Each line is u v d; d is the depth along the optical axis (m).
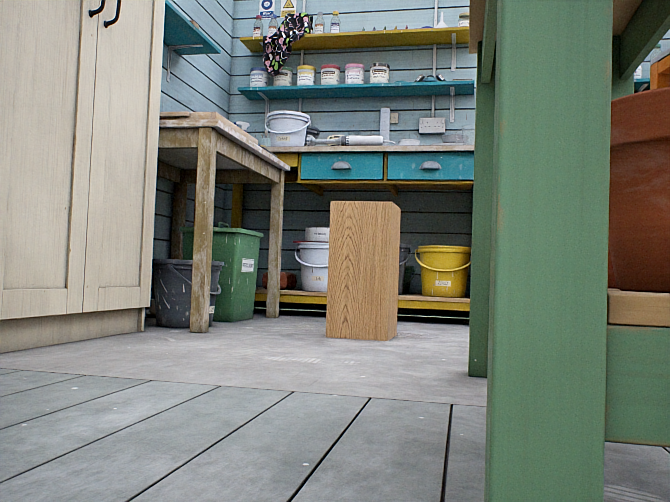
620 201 0.439
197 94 3.315
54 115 1.586
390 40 3.472
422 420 0.932
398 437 0.828
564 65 0.307
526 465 0.301
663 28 1.063
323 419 0.915
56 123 1.595
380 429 0.867
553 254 0.303
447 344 2.027
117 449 0.726
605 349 0.297
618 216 0.444
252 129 3.721
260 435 0.812
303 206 3.631
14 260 1.460
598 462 0.295
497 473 0.304
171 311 2.240
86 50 1.698
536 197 0.306
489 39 1.140
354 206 2.109
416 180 3.056
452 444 0.803
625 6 1.200
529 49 0.311
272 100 3.703
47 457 0.686
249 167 2.529
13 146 1.446
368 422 0.906
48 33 1.555
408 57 3.542
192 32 2.801
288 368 1.391
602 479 0.294
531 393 0.302
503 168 0.310
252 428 0.847
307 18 3.538
